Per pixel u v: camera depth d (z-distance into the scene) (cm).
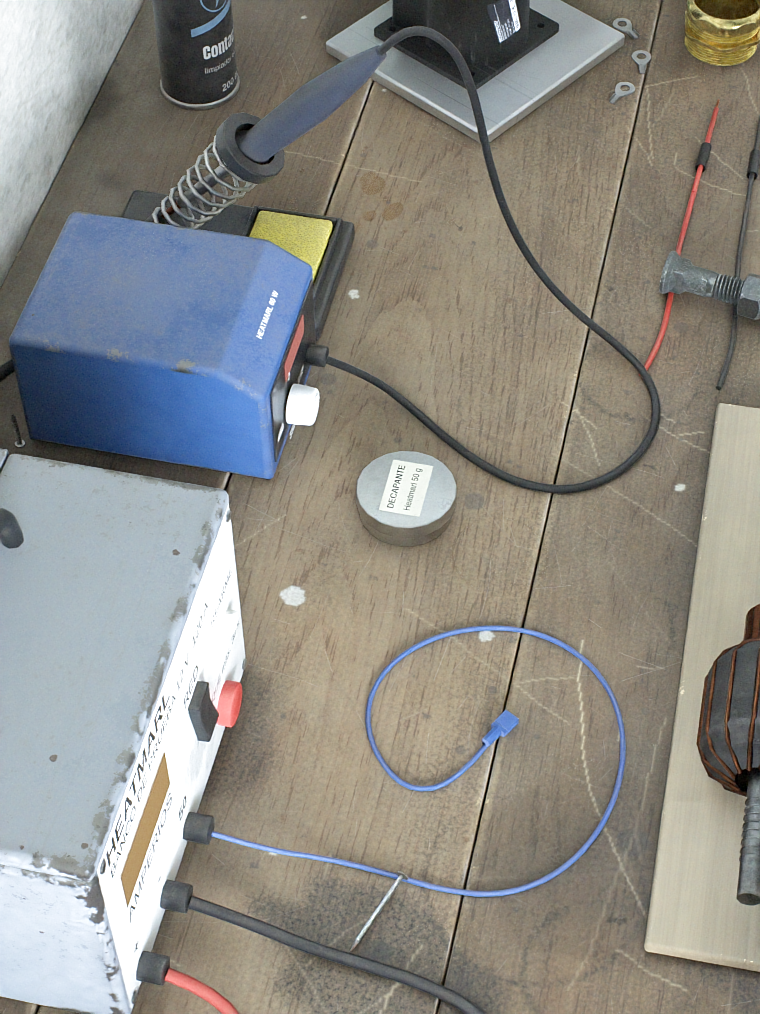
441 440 108.2
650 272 116.7
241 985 87.5
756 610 94.9
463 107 124.9
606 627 100.0
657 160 123.2
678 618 100.4
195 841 89.5
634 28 131.8
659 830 92.5
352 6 133.5
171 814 86.5
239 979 87.7
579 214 120.0
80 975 82.4
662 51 130.2
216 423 103.0
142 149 124.1
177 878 91.0
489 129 123.5
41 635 82.1
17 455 88.5
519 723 96.3
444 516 102.7
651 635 99.7
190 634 84.3
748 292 112.1
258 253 105.6
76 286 104.0
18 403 110.2
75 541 85.3
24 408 105.8
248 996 87.2
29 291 115.9
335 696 97.4
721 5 130.6
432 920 89.5
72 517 86.1
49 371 102.8
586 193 121.2
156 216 113.7
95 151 124.0
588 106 126.6
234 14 133.0
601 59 129.1
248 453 104.3
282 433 105.9
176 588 83.6
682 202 120.6
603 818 92.6
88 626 82.3
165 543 85.2
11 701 79.9
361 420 109.2
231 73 126.0
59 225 119.6
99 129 125.4
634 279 116.3
